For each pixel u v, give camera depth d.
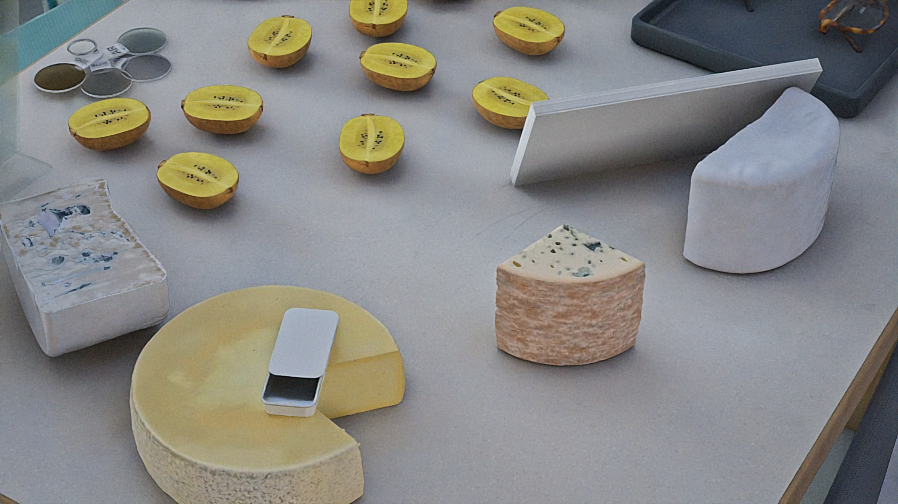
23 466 0.963
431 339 1.049
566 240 1.019
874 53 1.304
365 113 1.251
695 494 0.945
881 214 1.151
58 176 1.188
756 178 1.052
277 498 0.908
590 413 0.997
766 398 1.007
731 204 1.061
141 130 1.204
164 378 0.955
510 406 1.002
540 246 1.013
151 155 1.208
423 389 1.013
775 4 1.364
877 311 1.070
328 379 0.971
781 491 0.947
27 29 1.864
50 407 1.002
